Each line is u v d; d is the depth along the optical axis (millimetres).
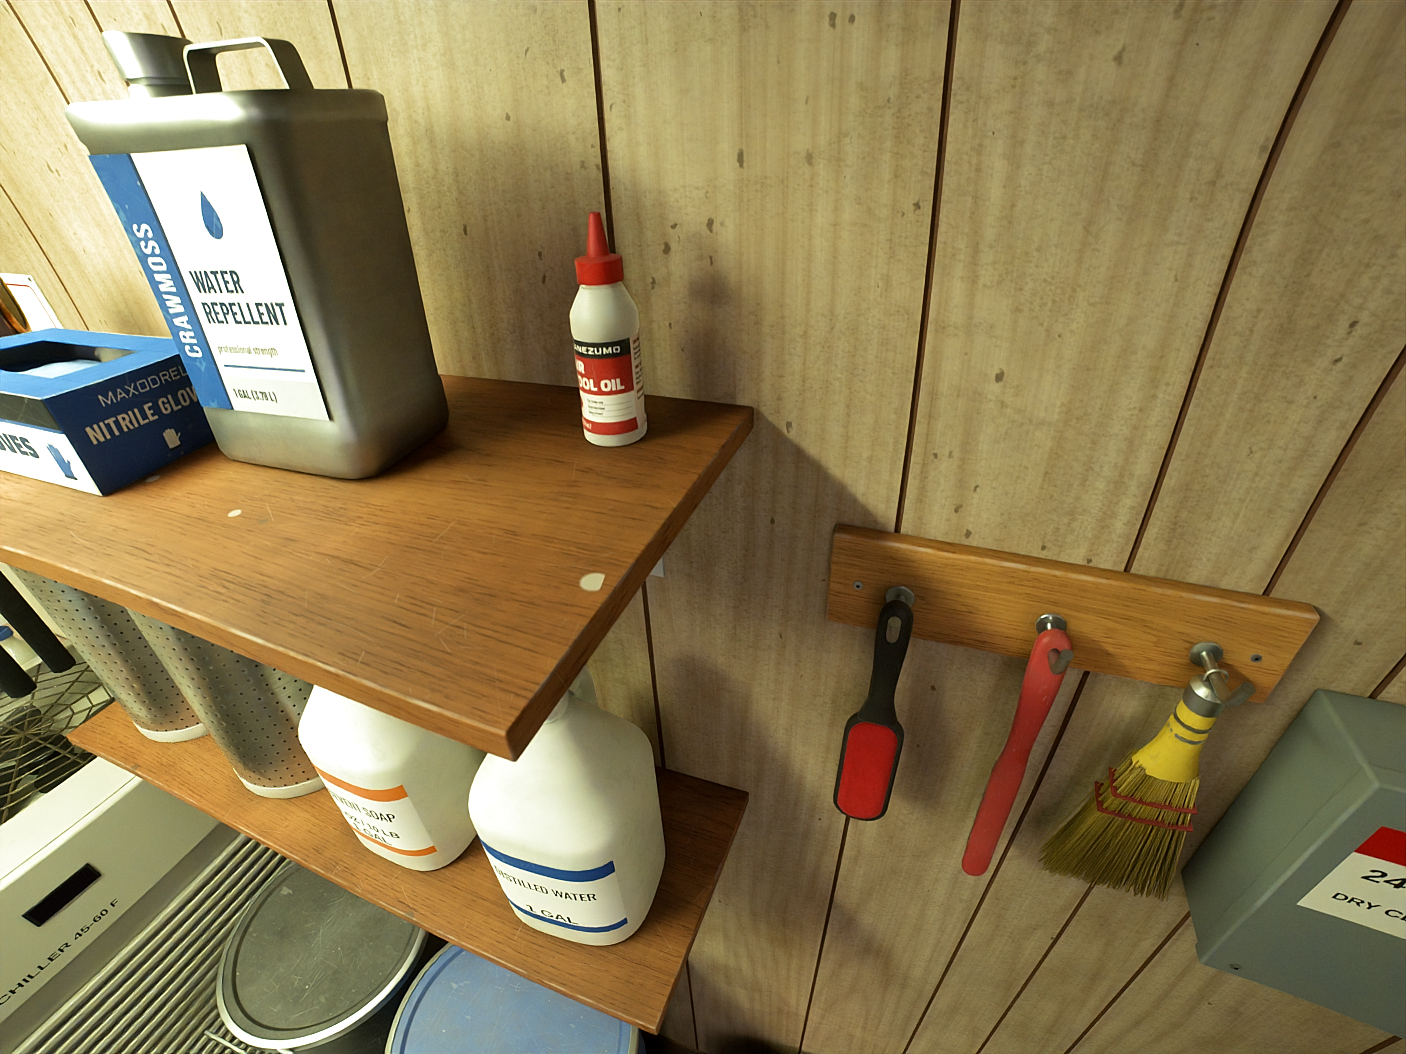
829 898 840
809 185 412
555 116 443
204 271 369
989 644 523
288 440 423
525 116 450
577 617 310
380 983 1046
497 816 531
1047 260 384
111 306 741
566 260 500
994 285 403
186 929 1122
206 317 389
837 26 358
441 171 495
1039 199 368
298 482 434
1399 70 289
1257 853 486
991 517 486
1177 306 368
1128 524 449
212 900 1163
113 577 345
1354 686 445
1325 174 313
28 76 596
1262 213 330
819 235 427
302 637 300
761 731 704
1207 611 440
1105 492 444
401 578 339
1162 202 345
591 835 522
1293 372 362
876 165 391
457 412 522
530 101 443
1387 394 351
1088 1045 828
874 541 513
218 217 344
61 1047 978
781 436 515
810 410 495
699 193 439
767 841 814
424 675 279
